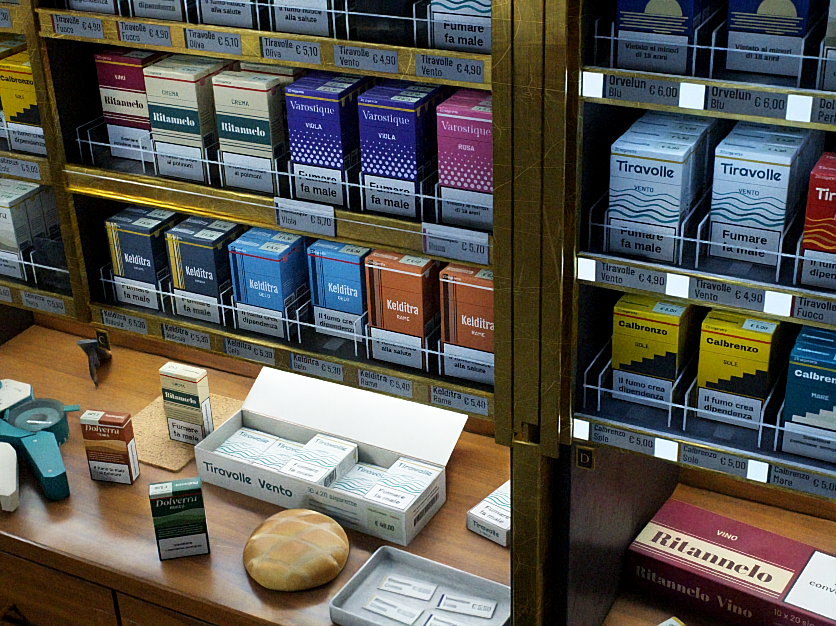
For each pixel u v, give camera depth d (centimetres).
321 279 114.4
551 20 85.4
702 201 98.9
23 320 183.7
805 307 89.0
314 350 114.9
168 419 155.0
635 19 87.9
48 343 180.8
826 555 125.9
